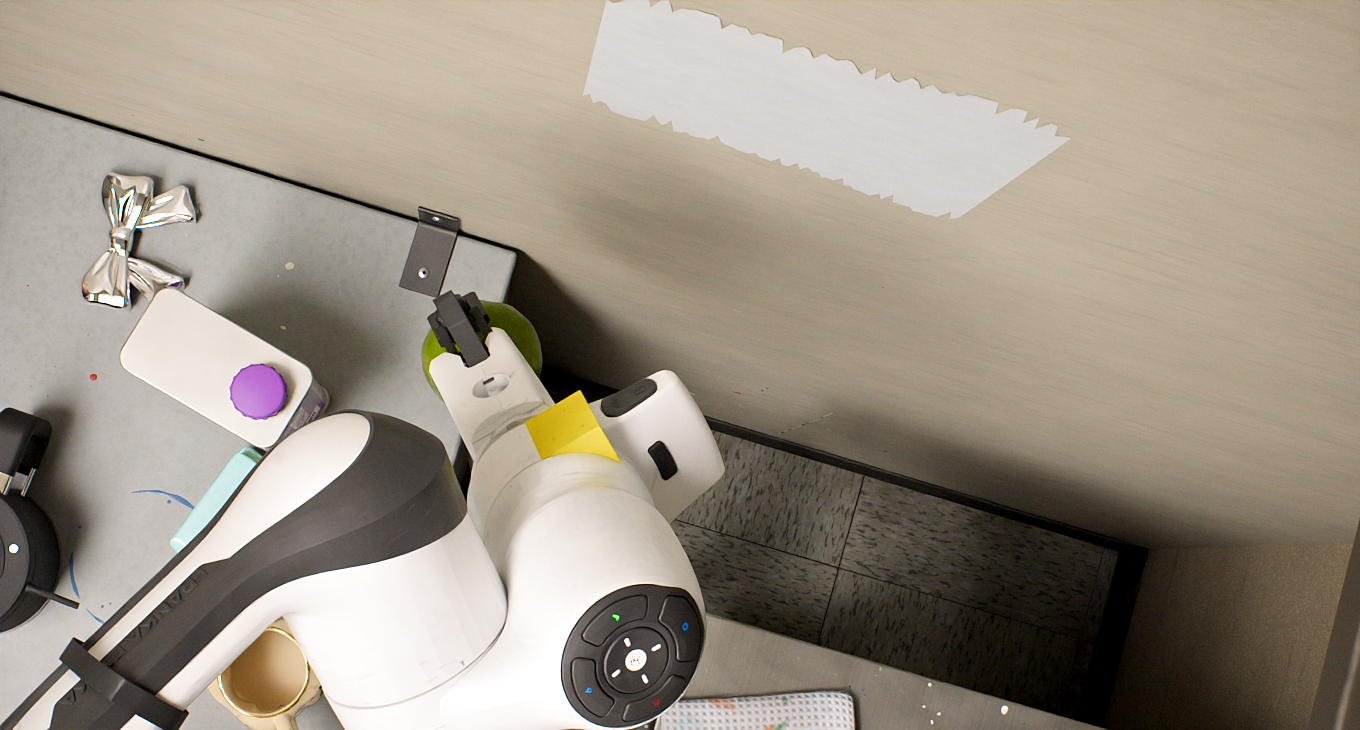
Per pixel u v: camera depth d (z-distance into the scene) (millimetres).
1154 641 2313
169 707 880
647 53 928
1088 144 872
